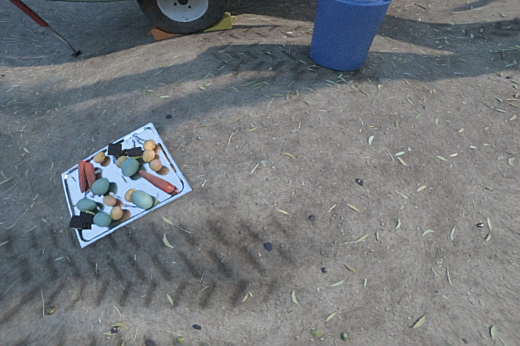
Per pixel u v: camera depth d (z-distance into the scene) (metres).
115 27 1.278
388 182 0.682
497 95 0.870
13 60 1.117
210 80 0.908
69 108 0.899
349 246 0.600
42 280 0.557
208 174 0.713
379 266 0.566
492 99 0.859
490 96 0.869
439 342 0.464
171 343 0.481
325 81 0.892
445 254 0.561
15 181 0.723
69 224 0.599
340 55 0.818
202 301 0.541
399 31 1.152
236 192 0.684
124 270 0.578
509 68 0.956
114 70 1.011
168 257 0.599
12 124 0.872
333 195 0.669
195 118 0.815
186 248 0.611
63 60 1.112
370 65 0.954
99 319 0.508
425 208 0.636
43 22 0.962
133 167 0.683
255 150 0.746
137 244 0.615
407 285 0.531
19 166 0.756
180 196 0.669
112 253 0.601
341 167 0.710
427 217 0.622
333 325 0.496
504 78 0.923
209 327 0.504
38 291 0.544
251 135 0.773
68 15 1.391
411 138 0.758
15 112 0.906
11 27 1.285
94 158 0.708
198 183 0.701
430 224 0.611
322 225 0.631
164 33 1.080
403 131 0.772
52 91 0.976
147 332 0.493
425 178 0.684
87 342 0.485
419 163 0.710
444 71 0.959
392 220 0.625
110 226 0.637
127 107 0.863
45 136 0.827
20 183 0.719
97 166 0.737
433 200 0.646
